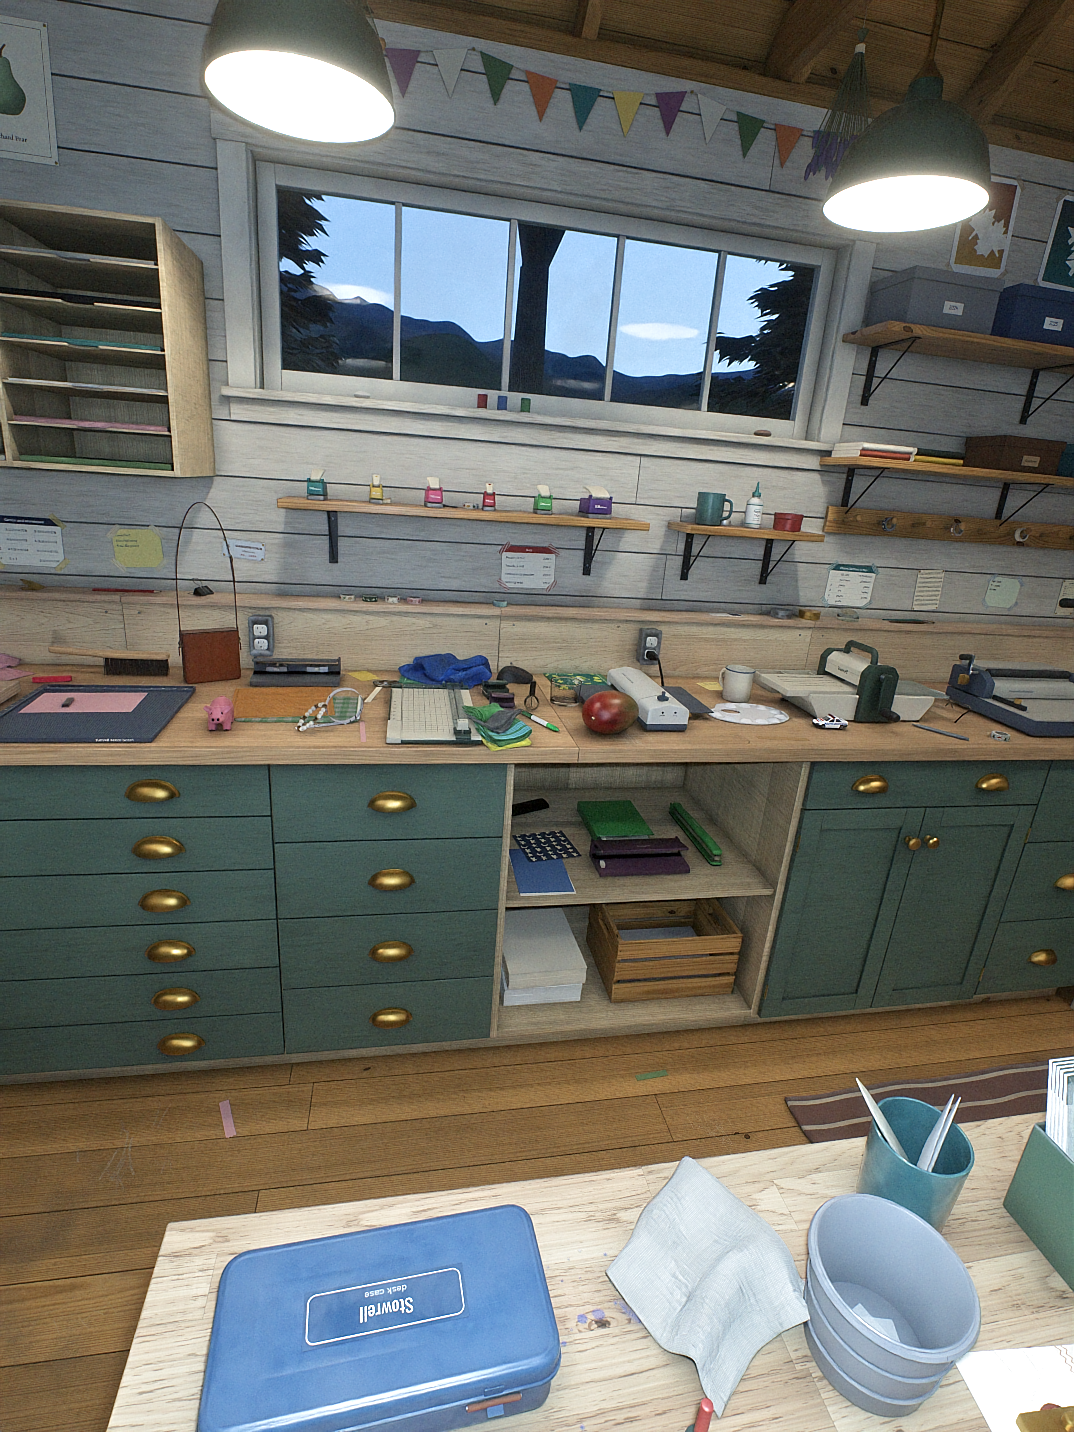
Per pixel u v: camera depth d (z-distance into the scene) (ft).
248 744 4.640
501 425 6.334
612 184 5.863
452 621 6.540
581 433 6.485
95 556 6.101
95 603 5.923
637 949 6.165
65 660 6.024
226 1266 1.529
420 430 6.223
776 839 5.971
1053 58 6.112
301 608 6.229
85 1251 4.304
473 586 6.799
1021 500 7.595
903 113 4.099
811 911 6.059
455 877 5.270
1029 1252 1.854
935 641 7.586
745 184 6.094
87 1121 5.153
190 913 4.967
